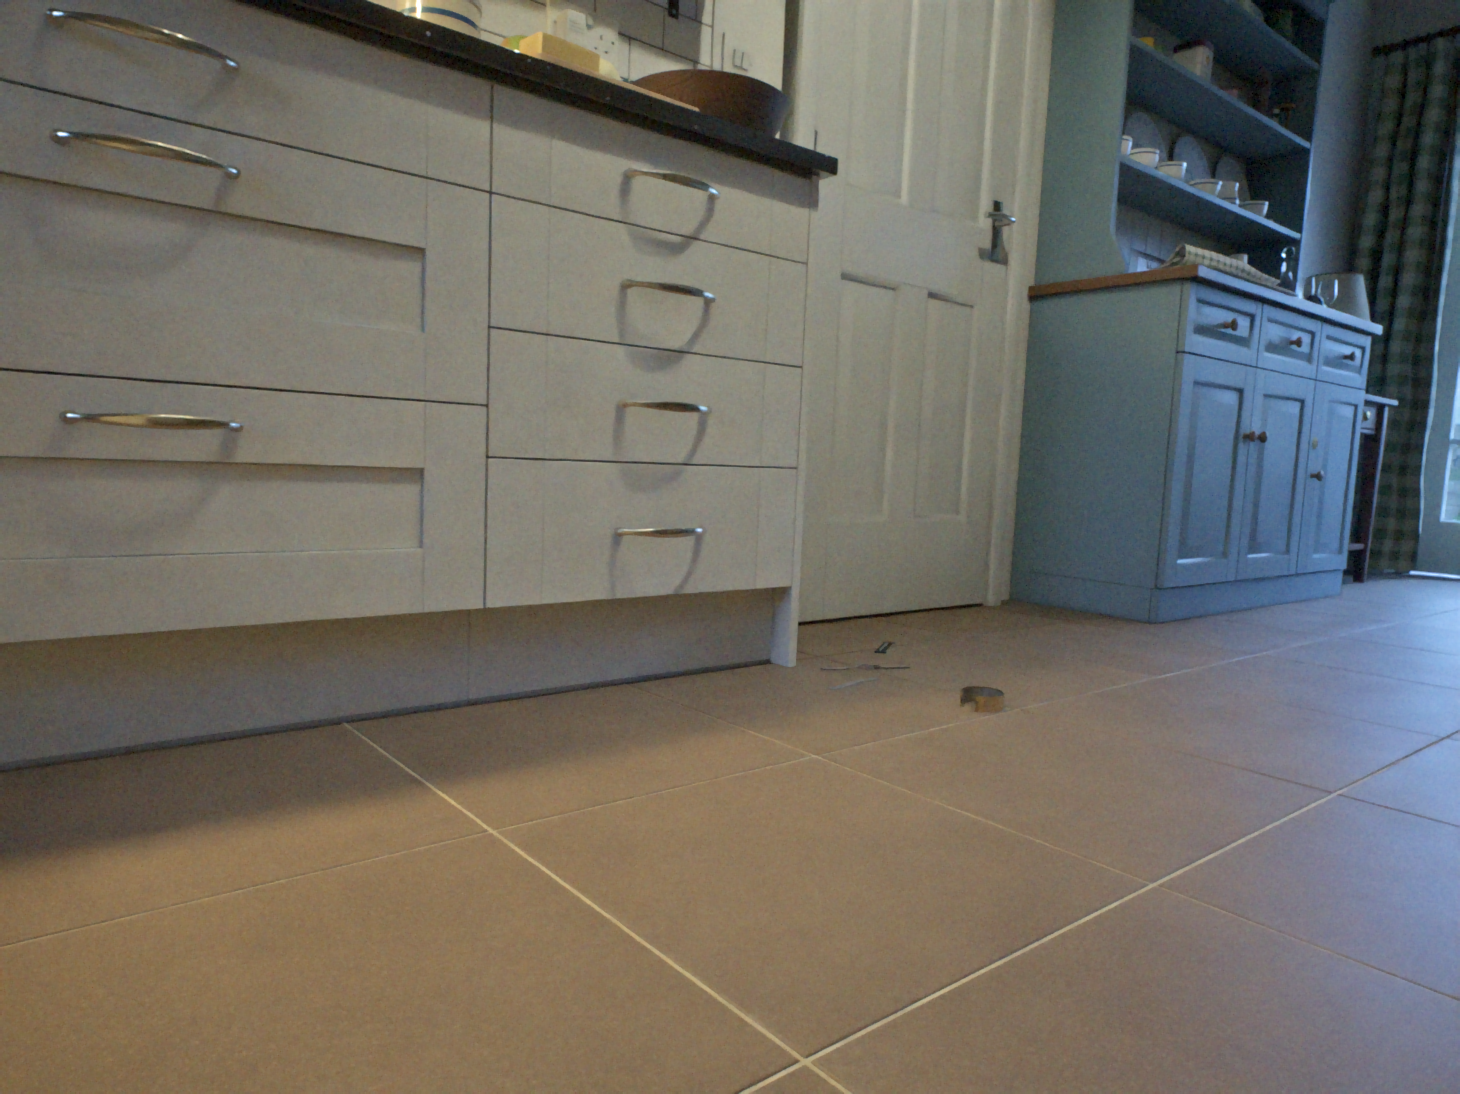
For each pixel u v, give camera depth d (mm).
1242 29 2981
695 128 1481
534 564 1409
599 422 1454
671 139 1485
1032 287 2703
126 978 674
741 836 966
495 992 673
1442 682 1888
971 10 2385
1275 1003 703
